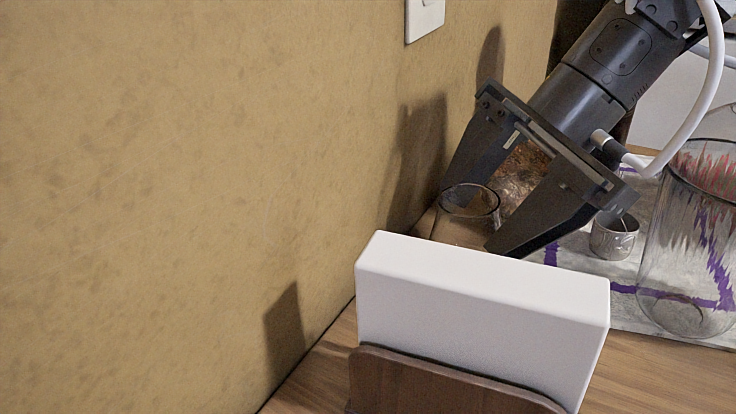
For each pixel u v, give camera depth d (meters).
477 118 0.389
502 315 0.233
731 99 1.380
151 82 0.190
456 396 0.263
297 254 0.318
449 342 0.257
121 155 0.187
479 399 0.257
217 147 0.231
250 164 0.255
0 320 0.161
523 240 0.332
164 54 0.192
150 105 0.193
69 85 0.162
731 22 1.286
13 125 0.150
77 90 0.165
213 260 0.249
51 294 0.175
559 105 0.320
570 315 0.219
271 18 0.240
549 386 0.247
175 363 0.243
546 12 0.801
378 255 0.257
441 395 0.267
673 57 0.306
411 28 0.367
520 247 0.356
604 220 0.444
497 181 0.460
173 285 0.229
